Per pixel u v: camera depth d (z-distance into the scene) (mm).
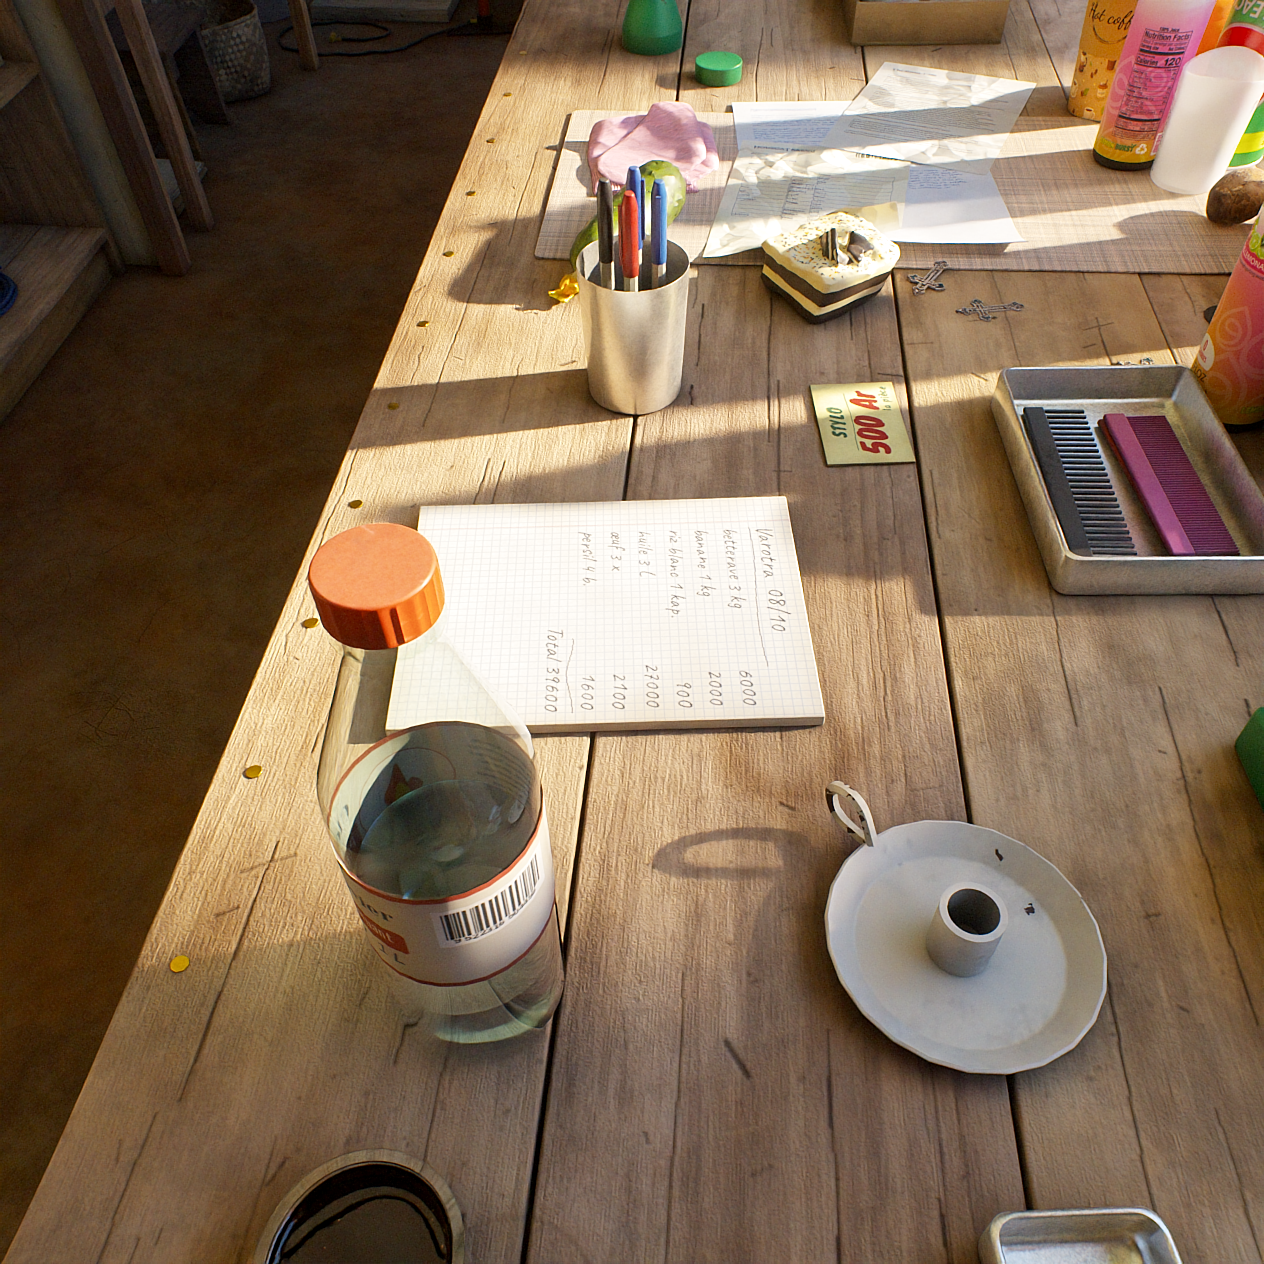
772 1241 407
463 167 986
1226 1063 449
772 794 536
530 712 561
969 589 628
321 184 2874
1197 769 544
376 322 2440
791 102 1064
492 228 913
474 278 861
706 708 562
